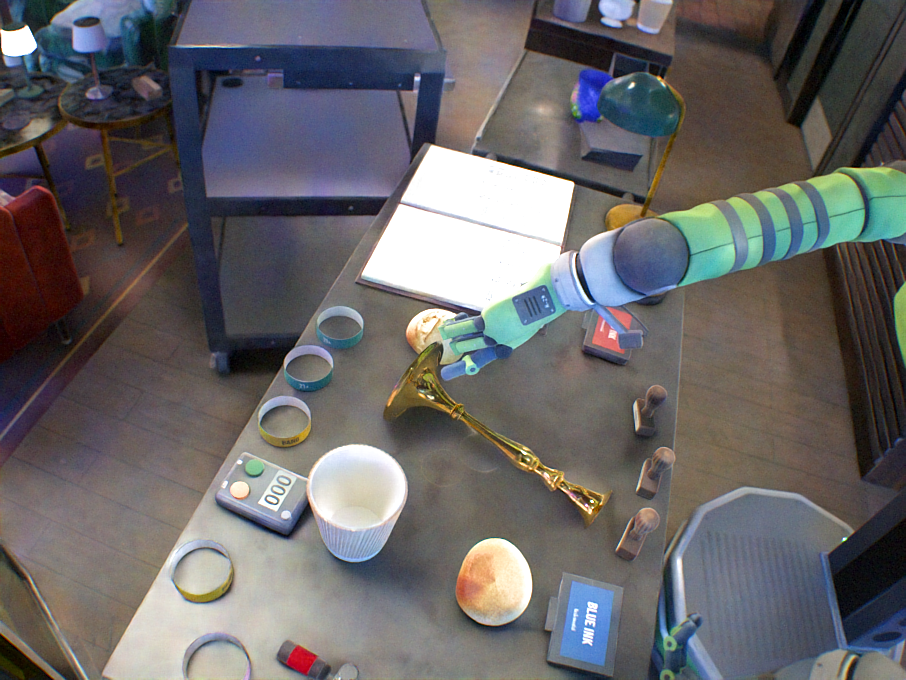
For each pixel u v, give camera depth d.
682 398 2.229
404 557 0.767
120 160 2.725
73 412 1.876
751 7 5.501
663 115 1.001
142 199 2.565
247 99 1.889
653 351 1.047
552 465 0.880
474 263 1.109
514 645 0.710
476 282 1.078
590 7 2.157
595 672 0.682
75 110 2.028
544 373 0.987
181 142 1.414
